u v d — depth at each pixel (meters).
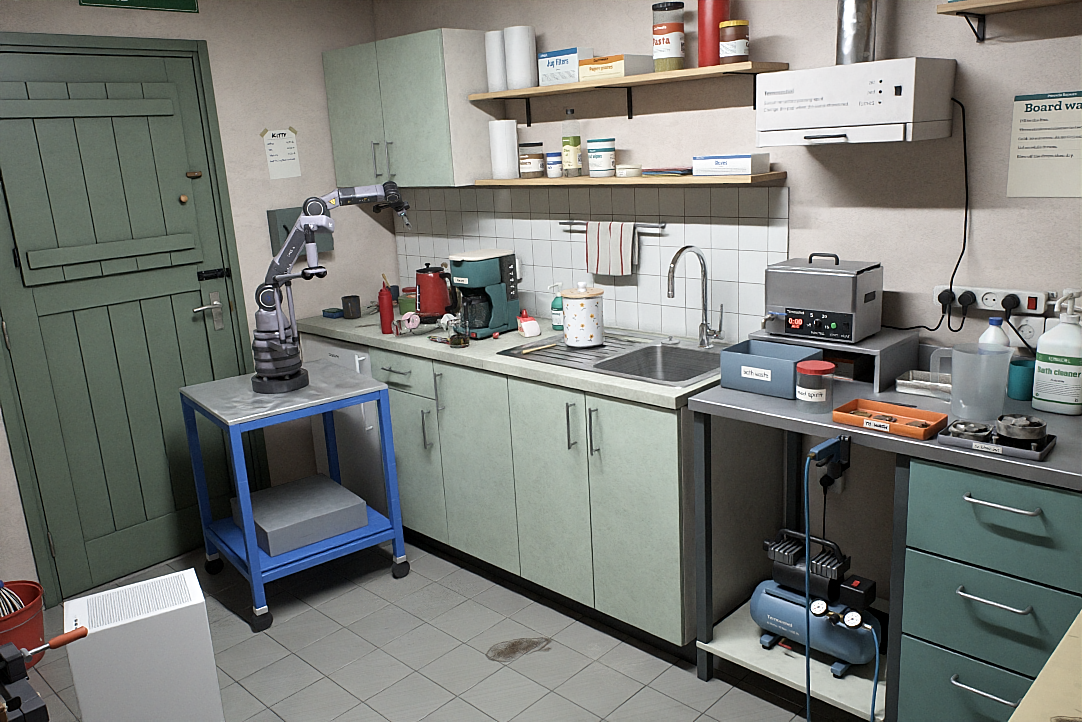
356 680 2.733
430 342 3.270
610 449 2.653
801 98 2.345
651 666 2.715
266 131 3.666
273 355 3.127
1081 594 1.827
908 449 1.993
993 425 1.995
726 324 2.978
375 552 3.591
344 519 3.260
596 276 3.346
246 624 3.098
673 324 3.137
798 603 2.469
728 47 2.543
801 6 2.565
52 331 3.194
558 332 3.311
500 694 2.621
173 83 3.354
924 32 2.346
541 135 3.399
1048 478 1.797
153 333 3.457
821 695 2.335
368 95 3.594
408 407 3.367
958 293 2.391
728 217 2.881
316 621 3.089
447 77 3.273
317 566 3.498
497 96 3.221
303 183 3.823
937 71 2.223
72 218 3.164
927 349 2.495
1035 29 2.167
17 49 2.986
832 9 2.504
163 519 3.580
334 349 3.683
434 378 3.147
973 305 2.371
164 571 3.535
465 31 3.305
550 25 3.247
